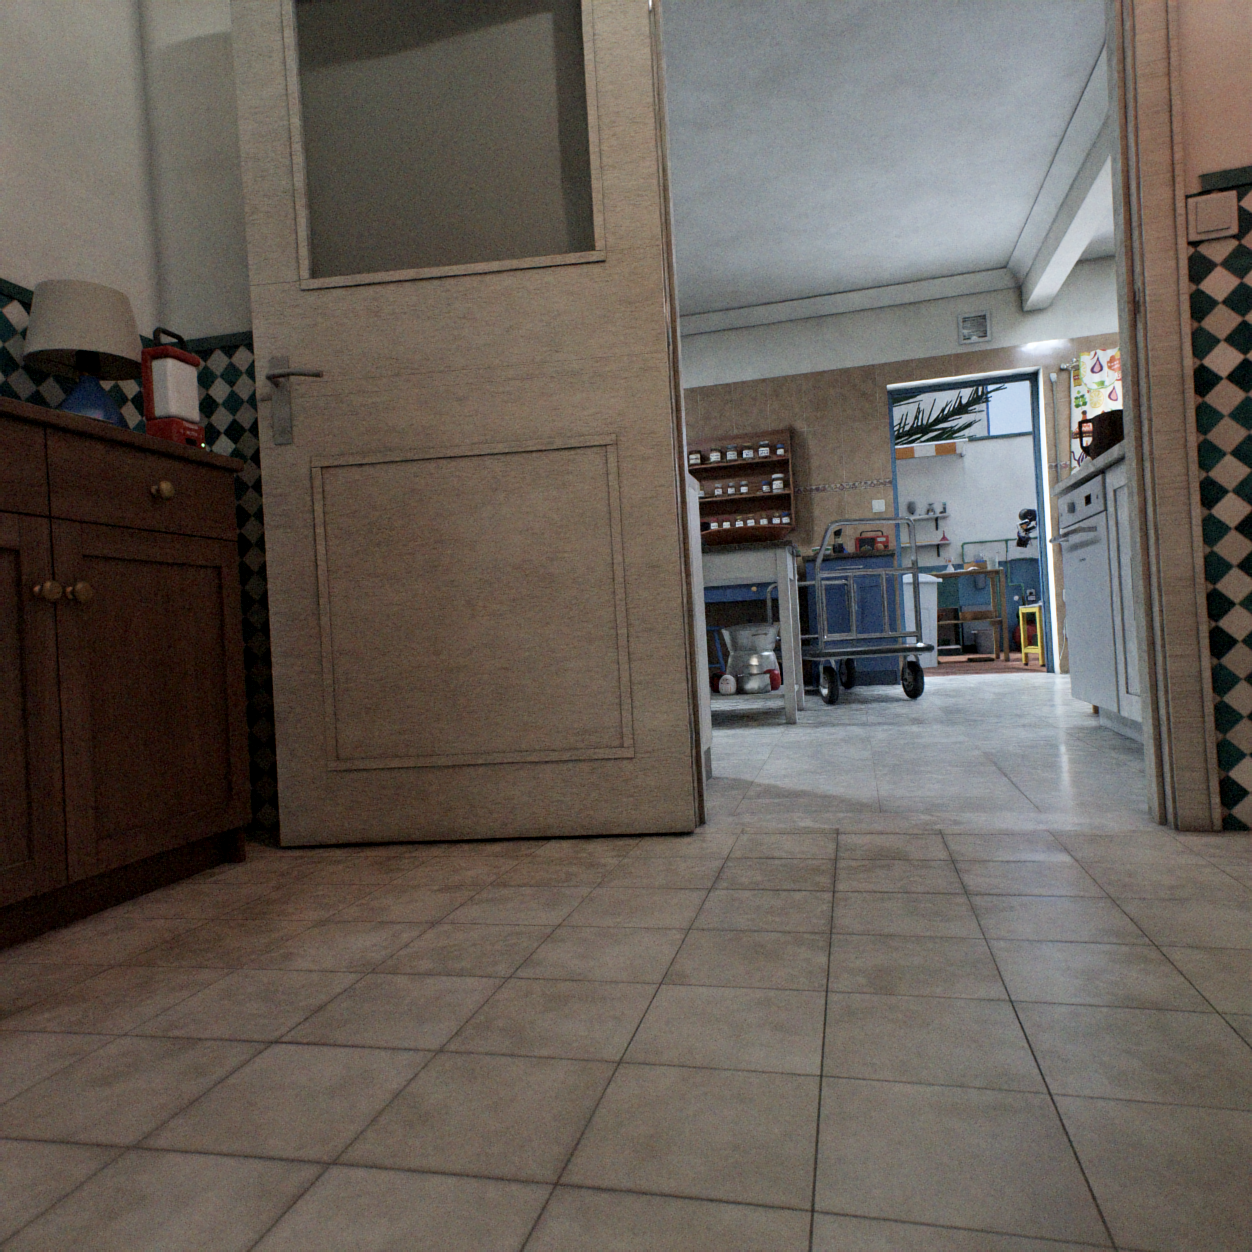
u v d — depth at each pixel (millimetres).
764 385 6431
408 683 1956
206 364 2257
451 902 1505
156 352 1789
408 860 1817
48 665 1451
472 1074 907
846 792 2269
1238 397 1703
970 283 6054
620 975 1142
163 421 1786
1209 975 1057
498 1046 965
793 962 1154
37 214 1965
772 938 1245
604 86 1915
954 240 5478
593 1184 717
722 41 3511
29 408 1430
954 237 5435
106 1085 940
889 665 5816
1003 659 8223
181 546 1747
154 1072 961
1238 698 1704
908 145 4356
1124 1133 752
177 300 2277
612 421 1910
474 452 1938
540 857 1776
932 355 6152
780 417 6404
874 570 4679
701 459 6453
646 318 1903
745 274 5791
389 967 1221
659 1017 1013
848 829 1867
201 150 2257
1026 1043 911
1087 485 2912
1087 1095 811
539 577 1926
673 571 1895
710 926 1309
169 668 1709
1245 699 1701
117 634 1596
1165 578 1722
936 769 2538
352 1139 804
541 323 1928
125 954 1350
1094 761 2537
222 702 1843
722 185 4623
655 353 1901
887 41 3578
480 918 1409
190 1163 786
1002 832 1776
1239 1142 735
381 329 1966
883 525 6233
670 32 3441
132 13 2277
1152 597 1765
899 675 5820
